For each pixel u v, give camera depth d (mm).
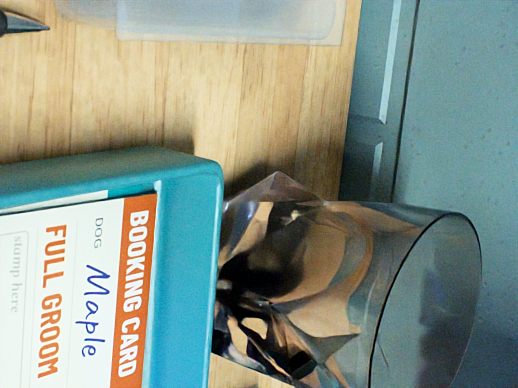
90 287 284
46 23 260
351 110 420
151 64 299
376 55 407
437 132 392
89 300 285
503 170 374
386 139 412
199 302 303
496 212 378
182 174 273
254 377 396
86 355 290
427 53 390
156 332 318
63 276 274
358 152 420
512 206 374
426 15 389
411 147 401
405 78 402
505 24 366
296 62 369
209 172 289
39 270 265
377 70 408
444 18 383
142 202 296
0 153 257
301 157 388
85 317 286
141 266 302
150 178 262
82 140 282
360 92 415
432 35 388
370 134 417
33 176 242
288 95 369
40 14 258
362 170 420
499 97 372
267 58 352
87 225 277
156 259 312
